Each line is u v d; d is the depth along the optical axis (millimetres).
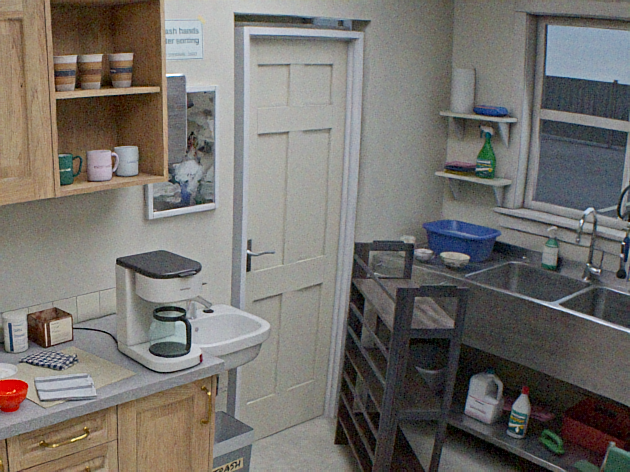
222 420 3286
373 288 3138
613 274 2975
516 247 3428
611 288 2939
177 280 2247
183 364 2359
